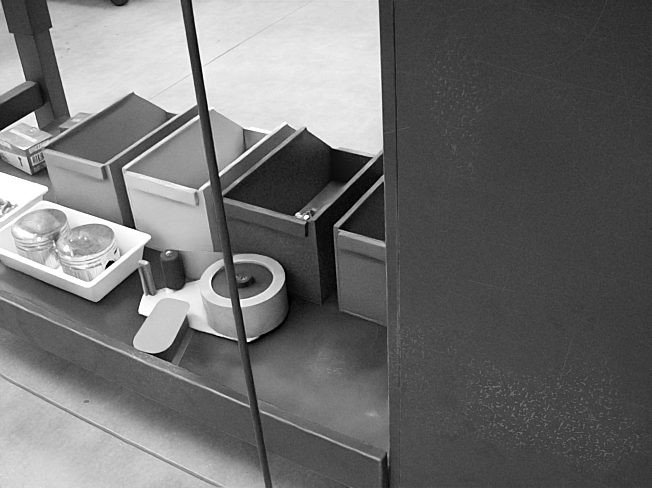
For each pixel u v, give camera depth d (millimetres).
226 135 1250
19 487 1026
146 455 1063
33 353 1246
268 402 873
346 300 973
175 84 2069
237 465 1041
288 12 2471
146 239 1070
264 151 1103
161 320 943
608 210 497
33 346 1259
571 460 636
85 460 1060
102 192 1118
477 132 518
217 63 2165
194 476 1029
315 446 798
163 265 1014
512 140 507
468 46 487
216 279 975
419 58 510
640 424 577
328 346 941
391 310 651
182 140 1158
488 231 557
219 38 2324
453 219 567
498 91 493
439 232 581
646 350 539
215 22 2443
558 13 445
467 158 533
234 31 2364
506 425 654
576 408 603
